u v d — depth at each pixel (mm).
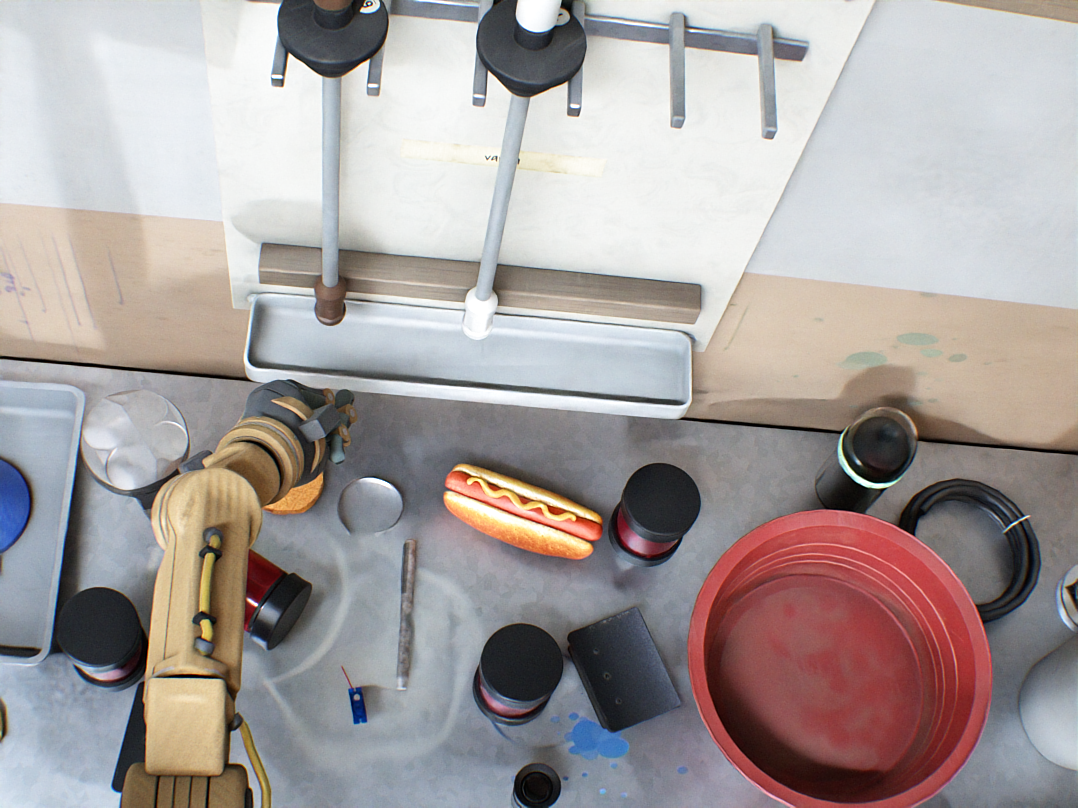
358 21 872
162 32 978
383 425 1429
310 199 1132
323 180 1027
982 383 1398
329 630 1338
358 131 1049
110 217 1194
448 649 1344
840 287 1248
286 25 867
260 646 1324
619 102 1006
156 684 842
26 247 1241
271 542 1366
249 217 1158
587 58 965
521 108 940
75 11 959
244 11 933
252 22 943
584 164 1075
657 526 1324
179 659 855
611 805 1301
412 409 1440
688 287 1220
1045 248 1174
